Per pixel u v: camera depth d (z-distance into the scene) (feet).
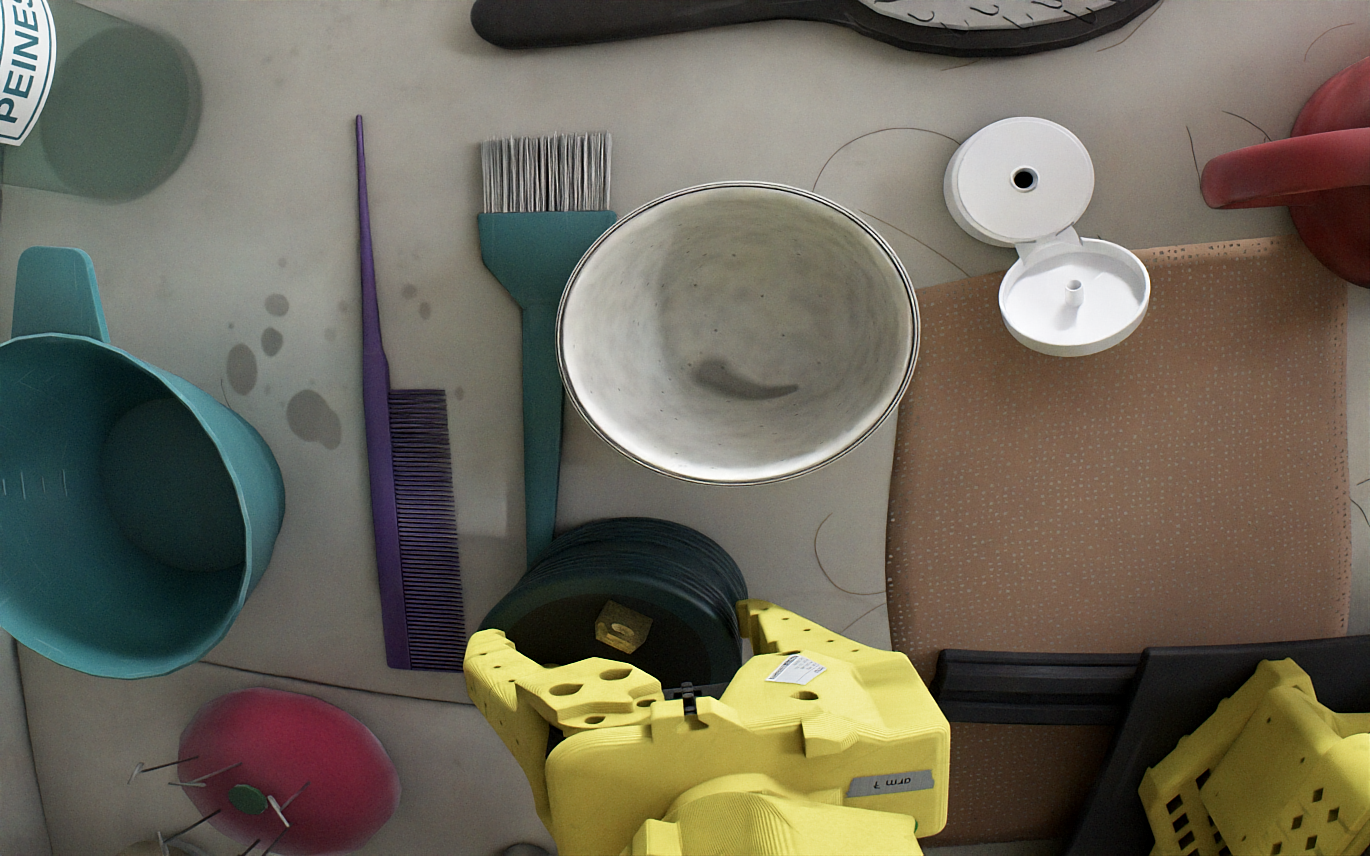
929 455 0.796
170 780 0.908
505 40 1.052
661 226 0.796
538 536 0.879
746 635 0.643
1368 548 0.583
